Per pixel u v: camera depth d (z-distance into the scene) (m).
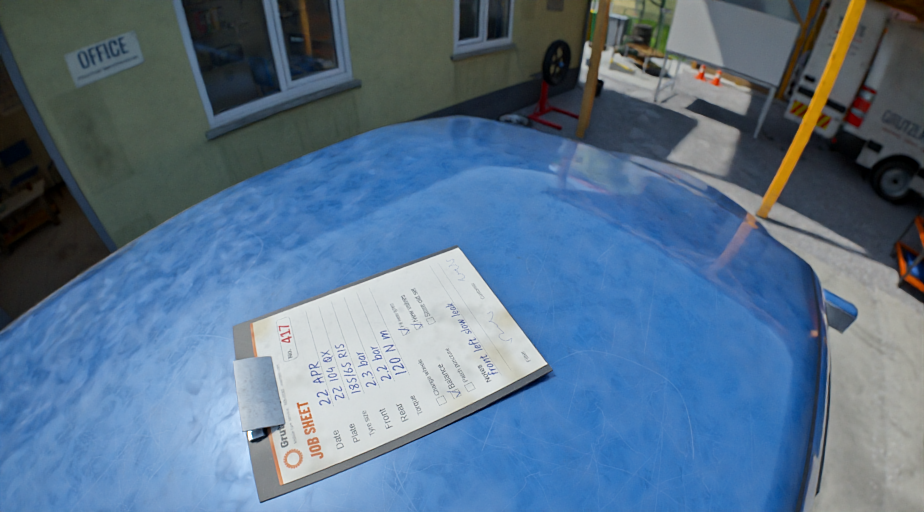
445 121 1.073
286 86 2.396
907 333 1.997
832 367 1.856
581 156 0.893
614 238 0.581
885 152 3.415
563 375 0.389
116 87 1.536
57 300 0.465
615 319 0.453
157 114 1.801
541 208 0.635
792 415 0.351
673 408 0.360
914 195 4.008
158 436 0.308
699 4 4.278
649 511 0.279
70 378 0.347
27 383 0.332
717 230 0.671
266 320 0.424
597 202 0.665
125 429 0.308
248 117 2.257
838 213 3.325
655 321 0.453
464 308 0.443
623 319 0.454
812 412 0.358
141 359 0.379
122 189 1.816
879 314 2.171
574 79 5.594
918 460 1.265
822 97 2.227
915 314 2.140
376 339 0.410
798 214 3.244
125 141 1.714
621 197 0.699
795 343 0.436
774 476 0.296
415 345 0.405
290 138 2.634
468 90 3.899
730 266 0.558
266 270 0.498
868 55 3.116
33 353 0.373
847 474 1.329
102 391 0.339
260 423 0.319
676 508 0.280
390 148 0.830
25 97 1.148
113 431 0.304
